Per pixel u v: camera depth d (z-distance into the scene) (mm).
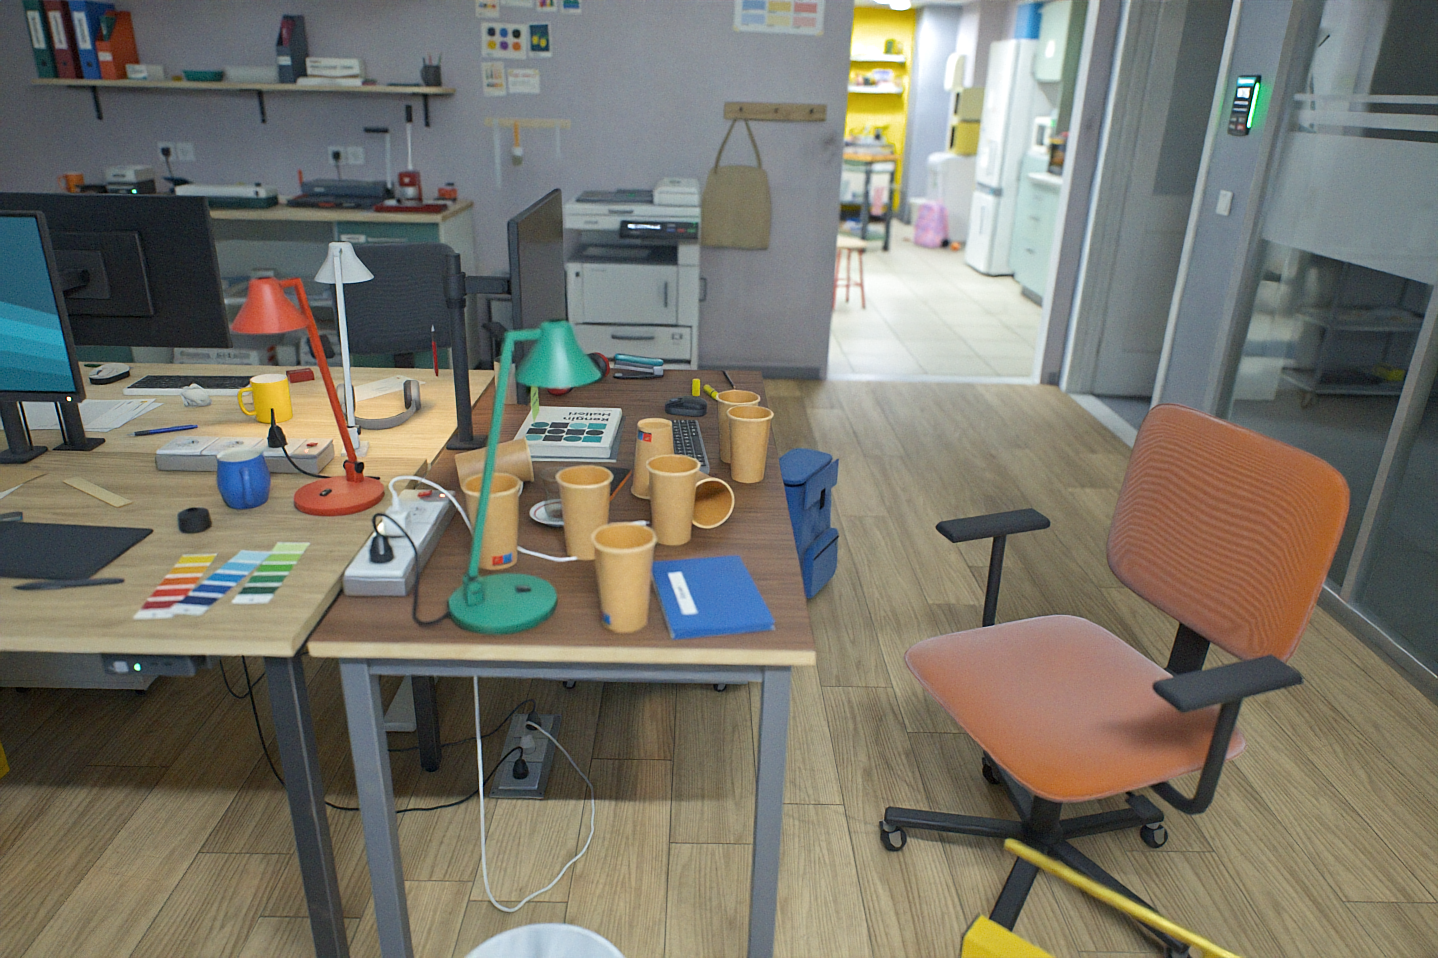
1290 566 1563
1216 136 3639
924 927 1804
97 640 1312
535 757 2210
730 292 5020
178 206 1991
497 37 4558
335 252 1936
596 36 4559
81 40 4338
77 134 4717
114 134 4717
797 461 2895
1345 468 4118
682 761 2233
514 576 1461
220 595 1419
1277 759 2287
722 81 4635
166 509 1700
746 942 1763
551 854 1954
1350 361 5170
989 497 3732
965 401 4886
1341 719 2441
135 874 1879
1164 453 1793
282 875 1885
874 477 3898
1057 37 7071
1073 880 1228
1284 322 4849
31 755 2198
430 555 1559
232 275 4946
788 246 4932
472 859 1936
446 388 2471
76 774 2142
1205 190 3711
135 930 1756
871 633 2778
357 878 1883
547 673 1363
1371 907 1872
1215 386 3679
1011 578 3113
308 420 2217
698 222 4180
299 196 4425
